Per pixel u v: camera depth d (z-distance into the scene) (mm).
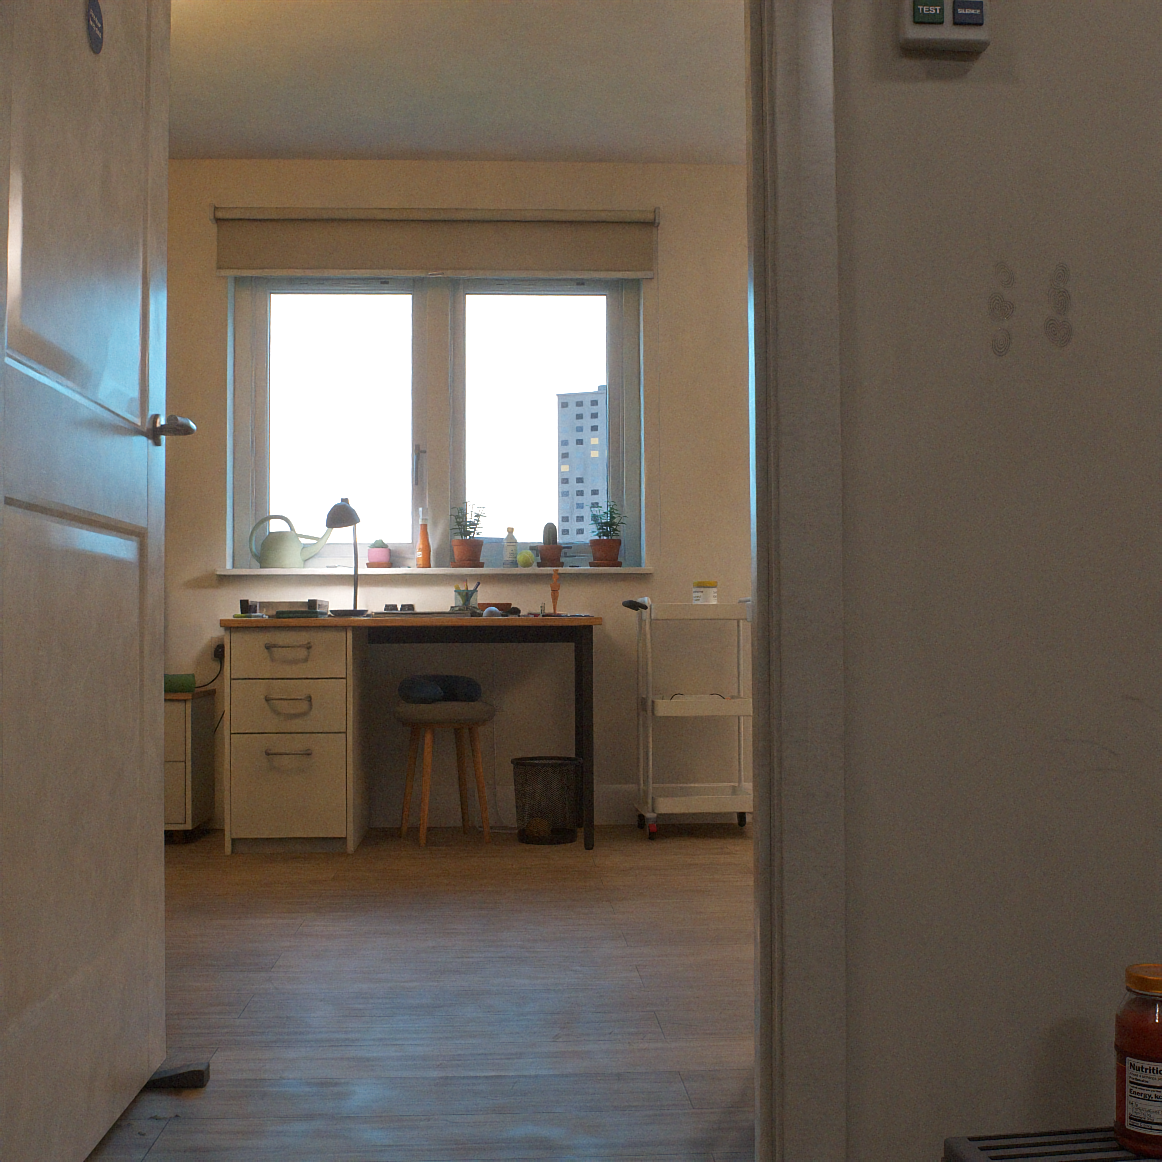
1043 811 1396
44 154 1702
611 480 5364
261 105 4618
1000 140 1415
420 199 5184
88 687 1888
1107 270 1418
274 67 4303
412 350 5341
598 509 5171
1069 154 1419
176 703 4670
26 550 1644
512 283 5354
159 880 2255
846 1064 1377
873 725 1389
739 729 5071
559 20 3987
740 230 5250
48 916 1711
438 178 5190
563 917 3477
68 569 1804
